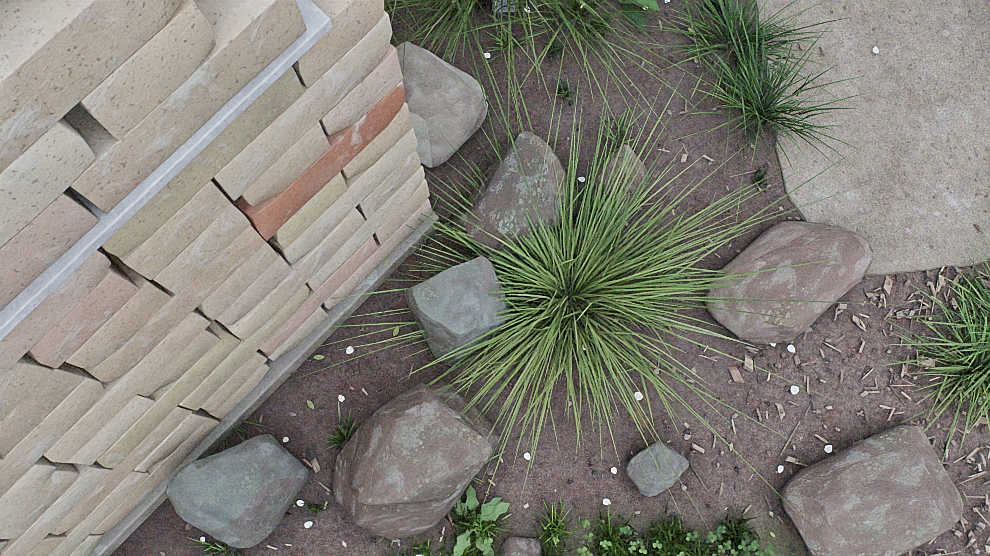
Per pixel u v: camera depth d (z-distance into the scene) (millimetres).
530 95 1677
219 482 1299
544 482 1530
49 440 1050
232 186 949
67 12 609
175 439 1387
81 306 886
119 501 1396
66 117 752
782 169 1643
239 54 786
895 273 1608
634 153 1607
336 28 881
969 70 1682
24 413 957
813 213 1623
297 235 1188
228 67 787
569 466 1536
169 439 1365
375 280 1560
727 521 1517
